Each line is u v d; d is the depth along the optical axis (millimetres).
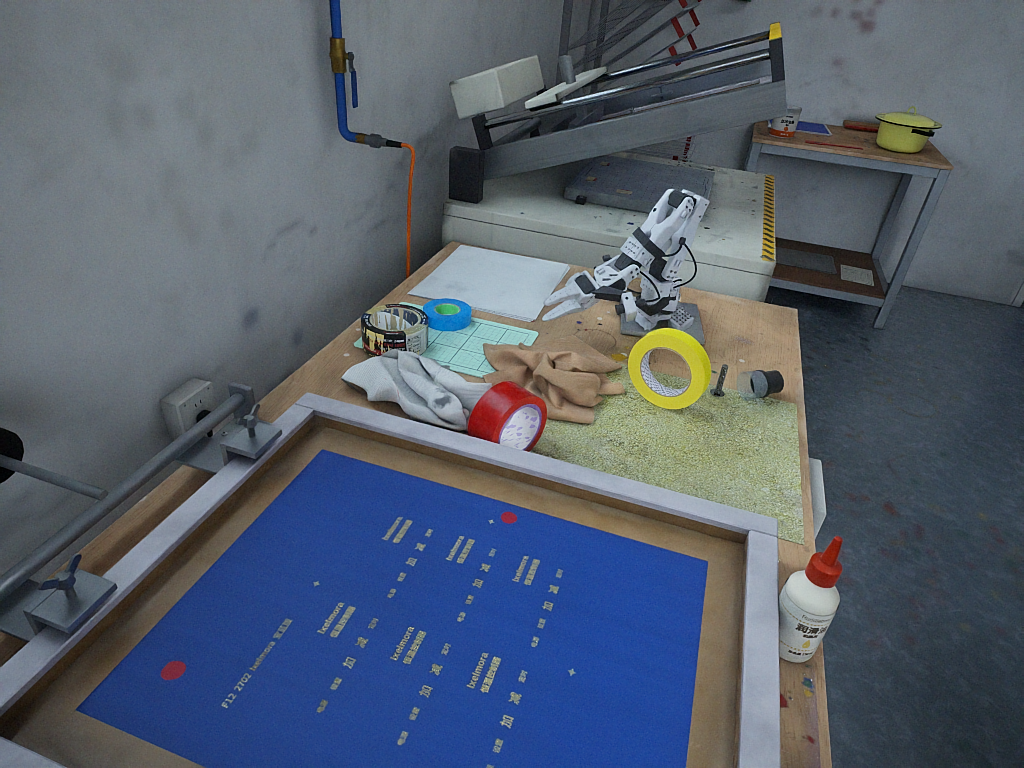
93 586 566
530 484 784
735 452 921
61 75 856
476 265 1396
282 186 1343
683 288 1380
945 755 1403
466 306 1187
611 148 1550
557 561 688
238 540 681
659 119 1485
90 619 565
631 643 611
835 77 3210
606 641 611
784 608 626
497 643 601
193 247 1148
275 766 499
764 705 543
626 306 1034
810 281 3124
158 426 1169
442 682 566
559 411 959
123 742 506
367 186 1666
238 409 881
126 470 1122
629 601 652
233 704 537
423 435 809
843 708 1477
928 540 1945
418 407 910
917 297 3461
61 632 553
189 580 635
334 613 616
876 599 1745
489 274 1362
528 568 677
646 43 3399
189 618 601
